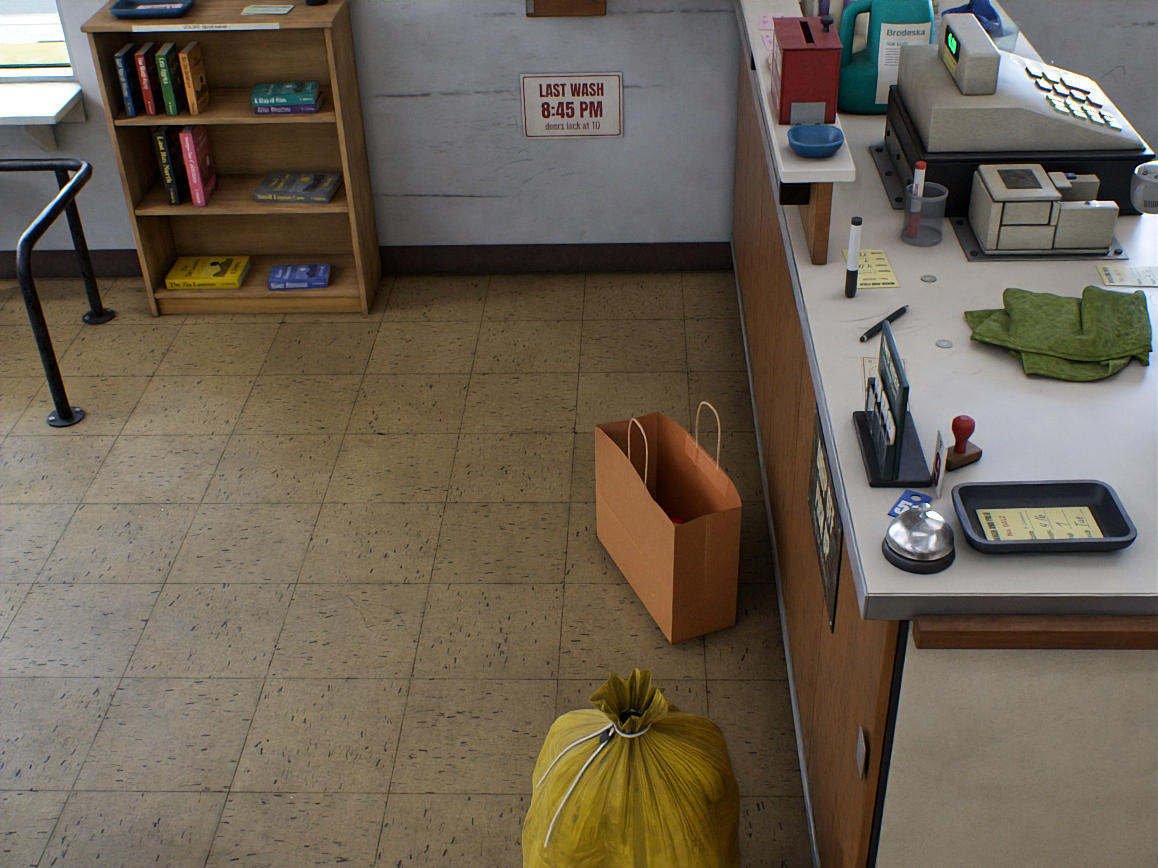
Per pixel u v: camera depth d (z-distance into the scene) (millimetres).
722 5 3816
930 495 1724
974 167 2354
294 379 3802
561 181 4132
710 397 3652
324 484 3372
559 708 2701
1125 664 1614
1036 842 1796
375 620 2940
